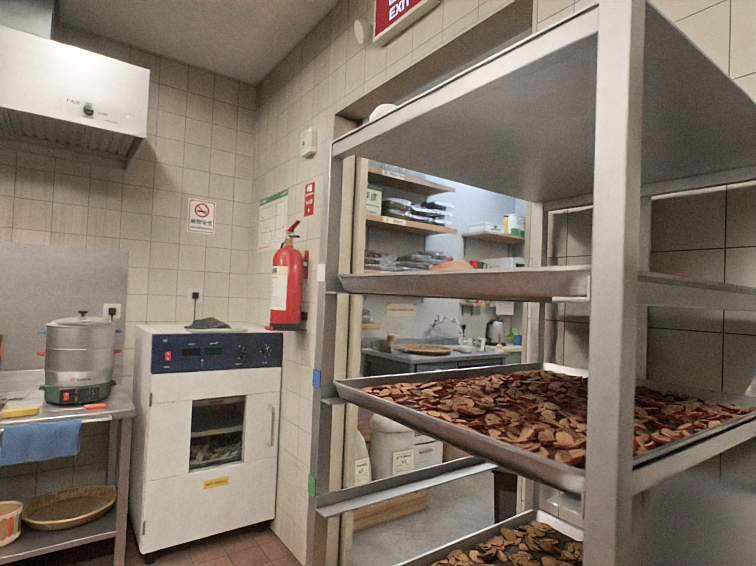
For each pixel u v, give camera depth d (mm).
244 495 2183
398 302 3544
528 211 1120
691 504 75
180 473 2009
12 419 1702
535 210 1049
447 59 1490
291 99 2381
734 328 767
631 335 332
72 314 2275
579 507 355
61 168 2250
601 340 335
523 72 419
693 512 74
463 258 3982
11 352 2134
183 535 2018
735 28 786
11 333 2133
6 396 2008
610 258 332
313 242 2088
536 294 411
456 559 823
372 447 2611
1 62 1610
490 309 4202
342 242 2005
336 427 1991
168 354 1974
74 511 2043
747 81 768
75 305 2283
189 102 2609
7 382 2115
